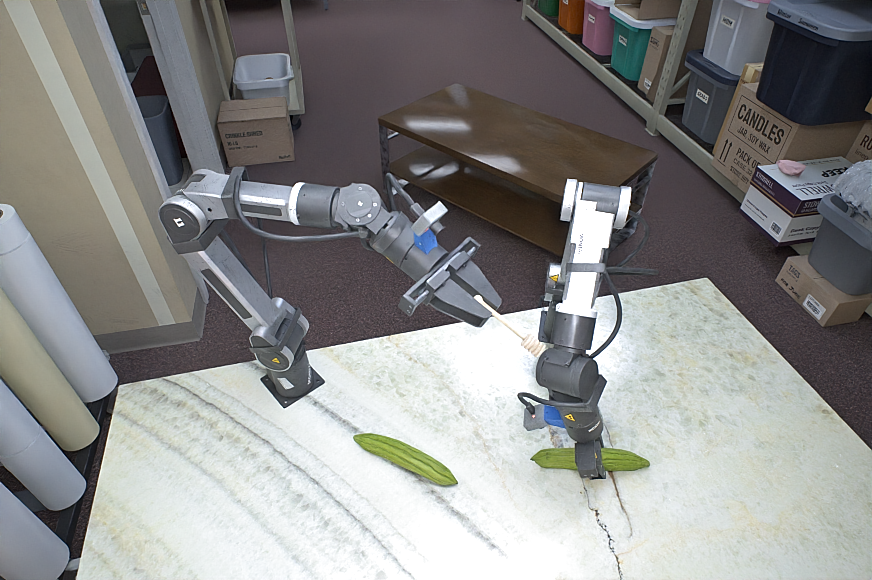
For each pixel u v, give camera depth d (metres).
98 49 1.591
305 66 4.428
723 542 0.818
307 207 0.719
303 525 0.834
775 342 2.192
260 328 0.894
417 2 5.835
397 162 2.940
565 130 2.615
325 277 2.478
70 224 1.760
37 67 1.451
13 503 1.230
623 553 0.805
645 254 2.613
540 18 5.000
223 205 0.739
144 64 3.437
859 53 2.102
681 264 2.558
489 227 2.773
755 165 2.665
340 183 3.084
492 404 1.002
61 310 1.568
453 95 2.918
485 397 1.014
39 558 1.312
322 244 2.661
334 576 0.780
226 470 0.902
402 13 5.534
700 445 0.940
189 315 2.113
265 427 0.964
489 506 0.858
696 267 2.542
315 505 0.858
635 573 0.784
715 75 2.903
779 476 0.898
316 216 0.722
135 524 0.834
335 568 0.788
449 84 4.161
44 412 1.517
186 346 2.163
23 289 1.461
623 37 3.806
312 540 0.817
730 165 2.831
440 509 0.854
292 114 3.454
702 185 3.084
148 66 3.412
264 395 1.015
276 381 0.988
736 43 2.812
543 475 0.897
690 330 1.144
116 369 2.075
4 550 1.226
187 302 2.111
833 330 2.243
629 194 0.769
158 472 0.899
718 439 0.949
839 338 2.210
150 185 1.875
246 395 1.015
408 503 0.861
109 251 1.853
